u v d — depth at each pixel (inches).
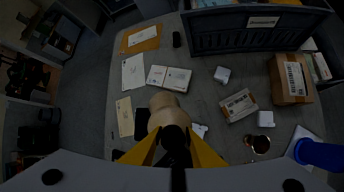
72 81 86.41
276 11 10.29
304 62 12.75
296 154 12.26
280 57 14.40
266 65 18.01
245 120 17.24
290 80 13.17
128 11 86.19
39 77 102.14
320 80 19.30
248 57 19.45
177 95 21.94
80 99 76.28
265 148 12.15
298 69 12.95
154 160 20.10
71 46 96.49
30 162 55.40
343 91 26.92
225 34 16.30
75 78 85.67
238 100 16.45
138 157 2.71
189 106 20.75
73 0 58.03
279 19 11.09
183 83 20.97
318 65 19.31
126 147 22.42
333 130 26.38
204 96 20.38
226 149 17.06
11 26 46.39
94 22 80.24
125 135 23.07
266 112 15.38
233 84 19.28
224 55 21.03
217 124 18.54
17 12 48.27
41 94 87.43
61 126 78.32
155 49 26.21
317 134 11.96
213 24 14.59
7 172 35.41
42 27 69.20
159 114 6.12
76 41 102.24
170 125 5.66
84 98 74.84
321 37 18.47
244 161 15.61
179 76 21.54
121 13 88.91
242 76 19.07
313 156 9.00
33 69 112.59
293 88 12.78
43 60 78.95
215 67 21.02
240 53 20.12
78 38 104.54
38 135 60.32
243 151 16.10
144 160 2.63
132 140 22.40
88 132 66.10
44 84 109.51
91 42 91.66
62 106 83.79
